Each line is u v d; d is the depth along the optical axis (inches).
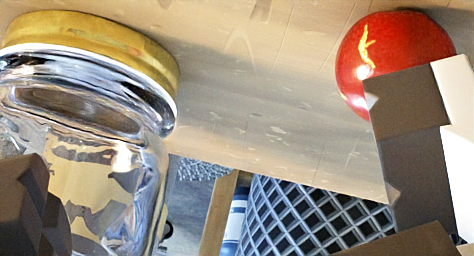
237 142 19.67
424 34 13.70
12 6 16.71
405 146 5.53
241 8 15.30
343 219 41.51
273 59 16.48
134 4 15.84
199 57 16.94
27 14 16.71
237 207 99.53
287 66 16.59
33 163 6.15
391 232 41.42
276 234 42.43
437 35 13.80
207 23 15.90
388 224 41.51
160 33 16.49
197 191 125.91
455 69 5.81
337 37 15.46
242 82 17.42
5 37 17.00
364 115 14.13
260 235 43.10
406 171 5.62
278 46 16.07
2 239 5.78
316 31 15.43
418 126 5.51
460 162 5.44
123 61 16.28
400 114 5.63
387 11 14.09
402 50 13.57
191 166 48.36
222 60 16.87
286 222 42.37
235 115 18.63
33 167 6.13
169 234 137.15
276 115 18.27
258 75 17.07
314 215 41.89
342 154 19.15
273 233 42.56
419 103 5.66
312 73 16.62
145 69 16.50
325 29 15.32
